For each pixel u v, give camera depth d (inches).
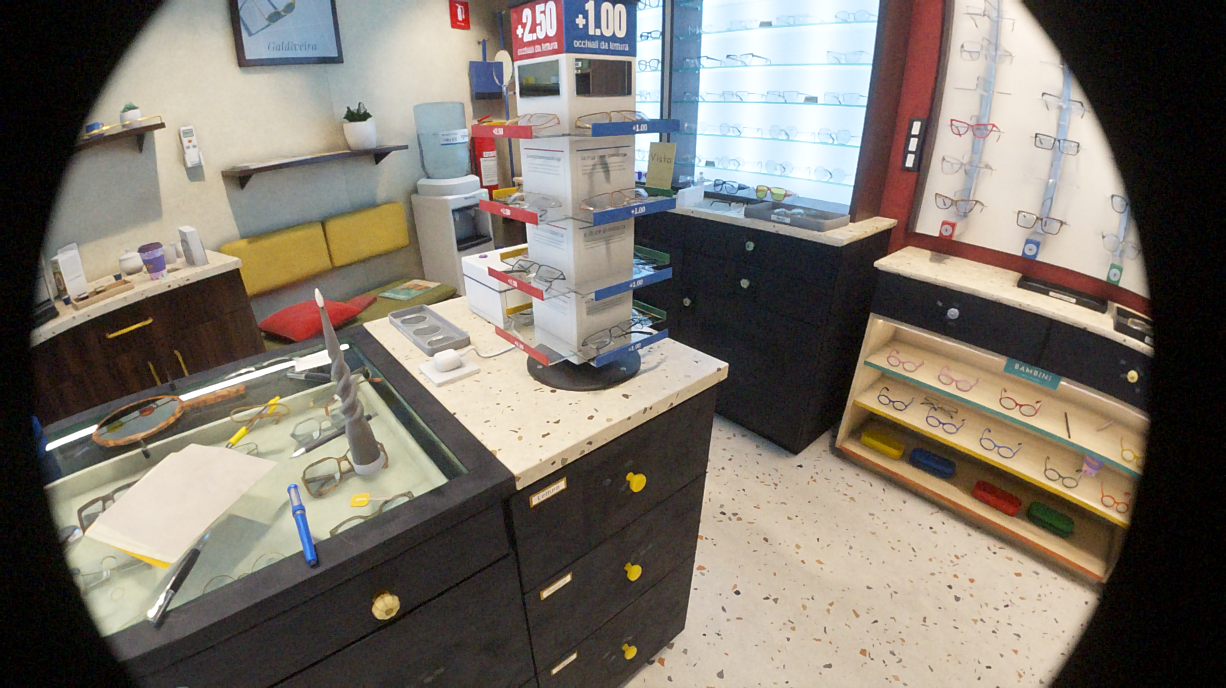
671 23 76.16
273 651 18.96
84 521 26.36
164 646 15.52
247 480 23.86
